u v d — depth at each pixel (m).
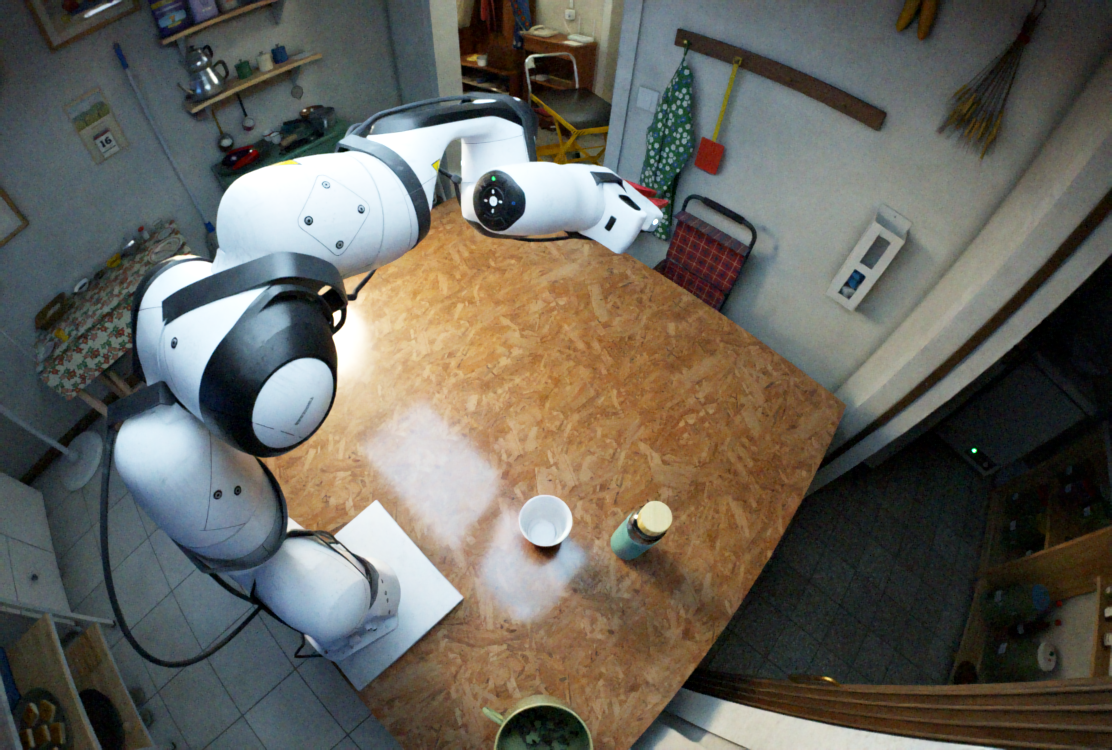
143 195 1.567
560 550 0.820
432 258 1.280
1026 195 0.603
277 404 0.239
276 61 1.605
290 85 1.823
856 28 0.763
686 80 1.184
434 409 0.993
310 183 0.266
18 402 1.437
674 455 0.934
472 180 0.502
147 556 1.527
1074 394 1.117
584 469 0.916
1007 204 0.697
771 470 0.910
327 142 1.876
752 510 0.859
